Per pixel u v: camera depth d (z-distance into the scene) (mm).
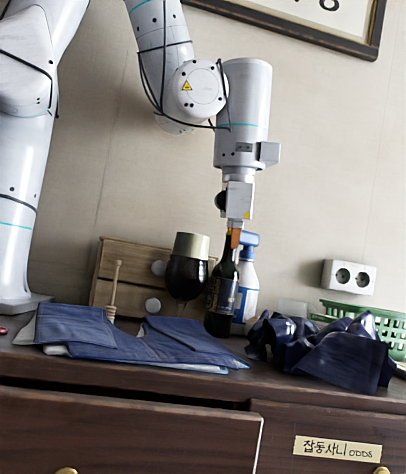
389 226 1063
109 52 927
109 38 927
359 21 1041
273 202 999
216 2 957
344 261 994
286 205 1006
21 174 705
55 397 383
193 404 617
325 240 1025
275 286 996
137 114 937
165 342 562
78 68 912
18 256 718
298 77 1020
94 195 914
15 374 434
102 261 789
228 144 756
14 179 698
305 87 1023
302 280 1011
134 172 933
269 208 997
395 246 1065
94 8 922
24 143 705
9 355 433
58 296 894
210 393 476
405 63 1083
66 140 904
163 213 944
